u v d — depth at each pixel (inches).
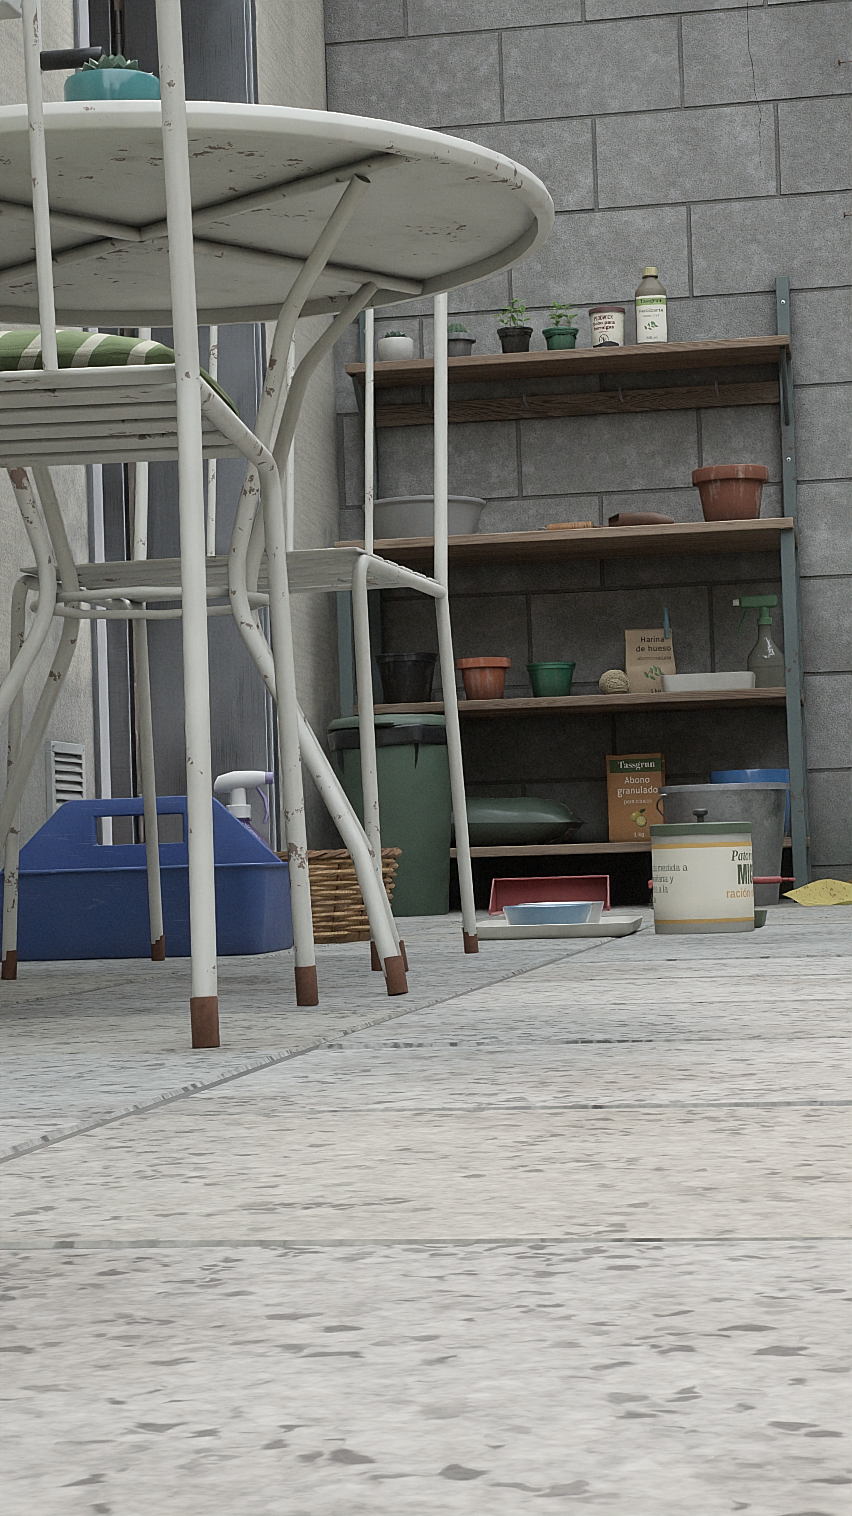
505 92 241.18
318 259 89.95
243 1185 36.28
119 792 211.46
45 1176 38.08
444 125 242.05
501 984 91.92
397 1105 47.37
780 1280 26.69
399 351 235.82
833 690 234.15
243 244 100.28
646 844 221.00
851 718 233.81
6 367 69.39
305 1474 18.95
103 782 162.99
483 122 241.44
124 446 79.52
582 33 240.15
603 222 239.21
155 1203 34.66
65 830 137.76
